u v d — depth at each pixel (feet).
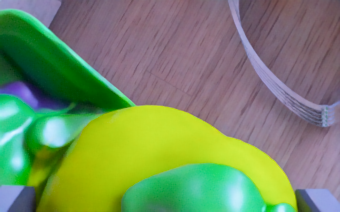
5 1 1.672
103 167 0.467
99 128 0.499
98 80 0.576
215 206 0.413
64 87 0.586
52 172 0.548
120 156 0.468
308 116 1.541
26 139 0.568
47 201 0.481
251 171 0.445
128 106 0.586
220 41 1.697
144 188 0.439
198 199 0.415
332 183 1.549
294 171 1.583
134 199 0.438
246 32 1.677
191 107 1.696
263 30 1.662
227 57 1.684
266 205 0.434
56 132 0.563
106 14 1.821
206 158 0.445
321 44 1.607
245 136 1.637
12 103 0.570
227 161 0.443
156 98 1.733
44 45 0.563
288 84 1.620
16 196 0.469
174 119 0.499
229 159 0.445
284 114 1.613
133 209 0.438
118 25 1.803
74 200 0.465
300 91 1.608
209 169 0.429
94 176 0.466
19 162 0.554
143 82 1.752
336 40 1.596
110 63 1.794
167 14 1.758
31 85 0.594
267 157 0.471
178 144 0.467
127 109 0.521
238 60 1.673
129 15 1.796
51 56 0.568
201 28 1.720
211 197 0.415
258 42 1.662
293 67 1.622
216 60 1.693
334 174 1.550
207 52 1.704
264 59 1.650
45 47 0.564
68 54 0.566
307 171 1.573
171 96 1.719
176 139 0.473
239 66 1.670
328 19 1.610
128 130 0.485
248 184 0.428
